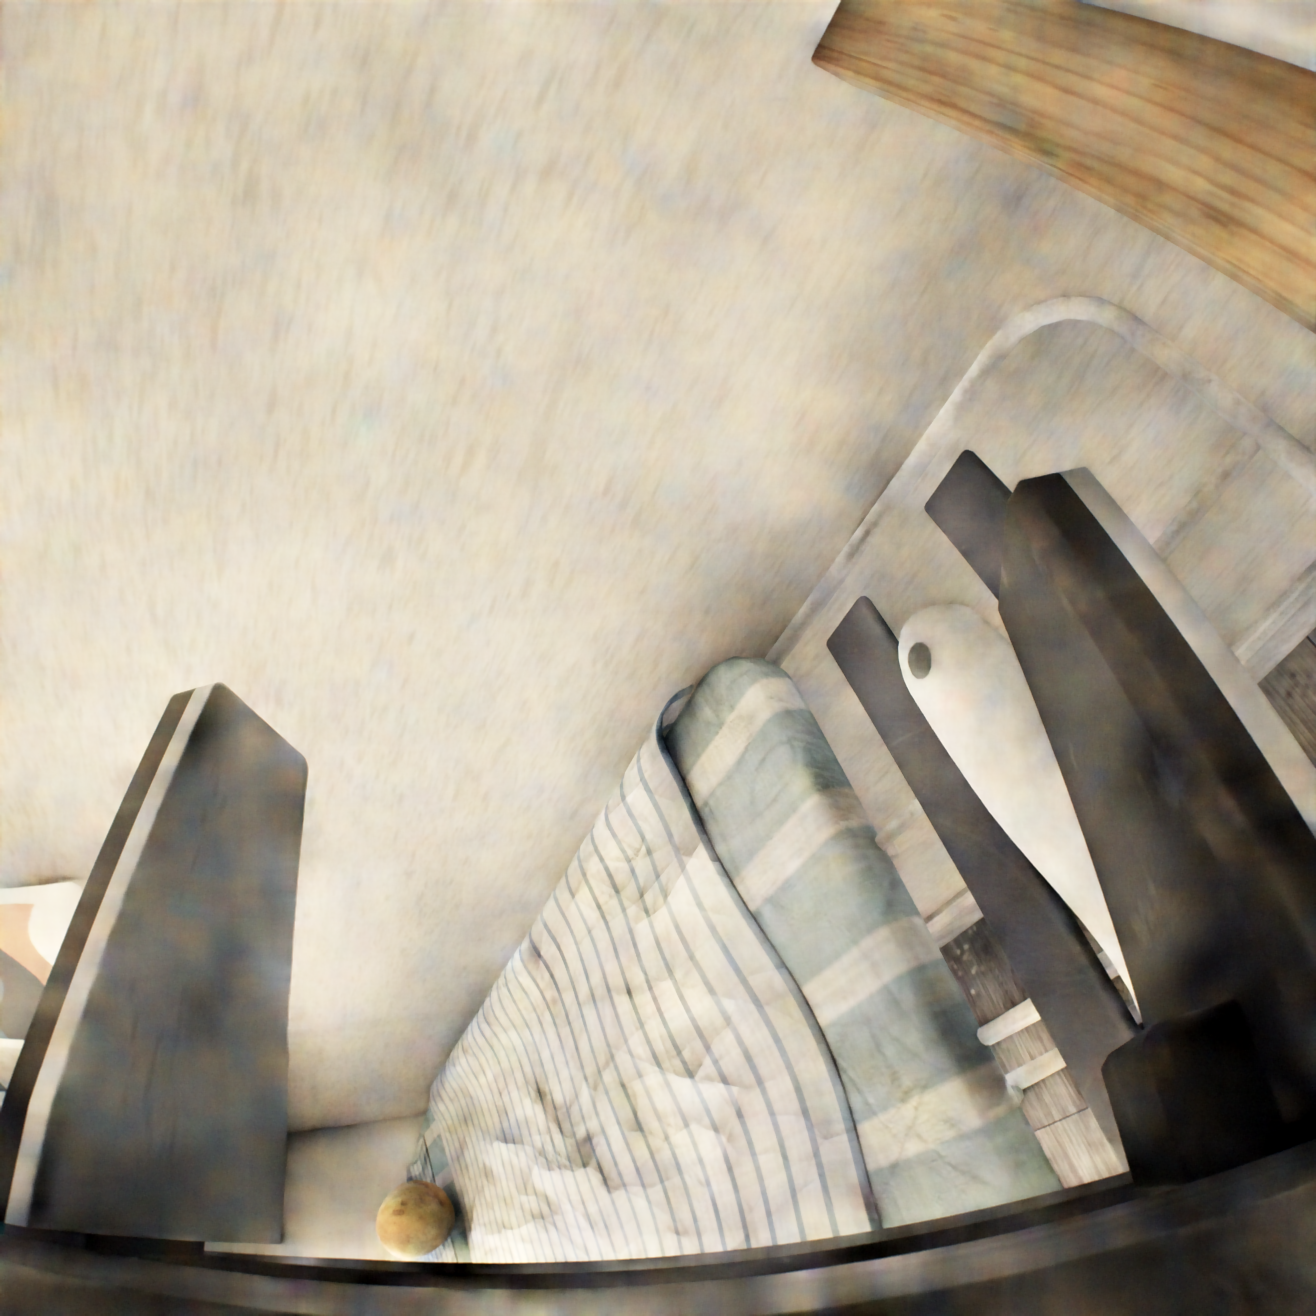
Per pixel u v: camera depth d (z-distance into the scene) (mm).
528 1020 461
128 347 201
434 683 364
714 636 411
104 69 146
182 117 163
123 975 59
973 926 1176
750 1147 266
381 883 485
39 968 419
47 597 249
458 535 305
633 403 289
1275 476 506
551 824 499
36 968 418
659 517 336
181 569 266
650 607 377
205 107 164
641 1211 333
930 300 296
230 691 86
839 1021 234
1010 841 197
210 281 199
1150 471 441
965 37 155
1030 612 74
